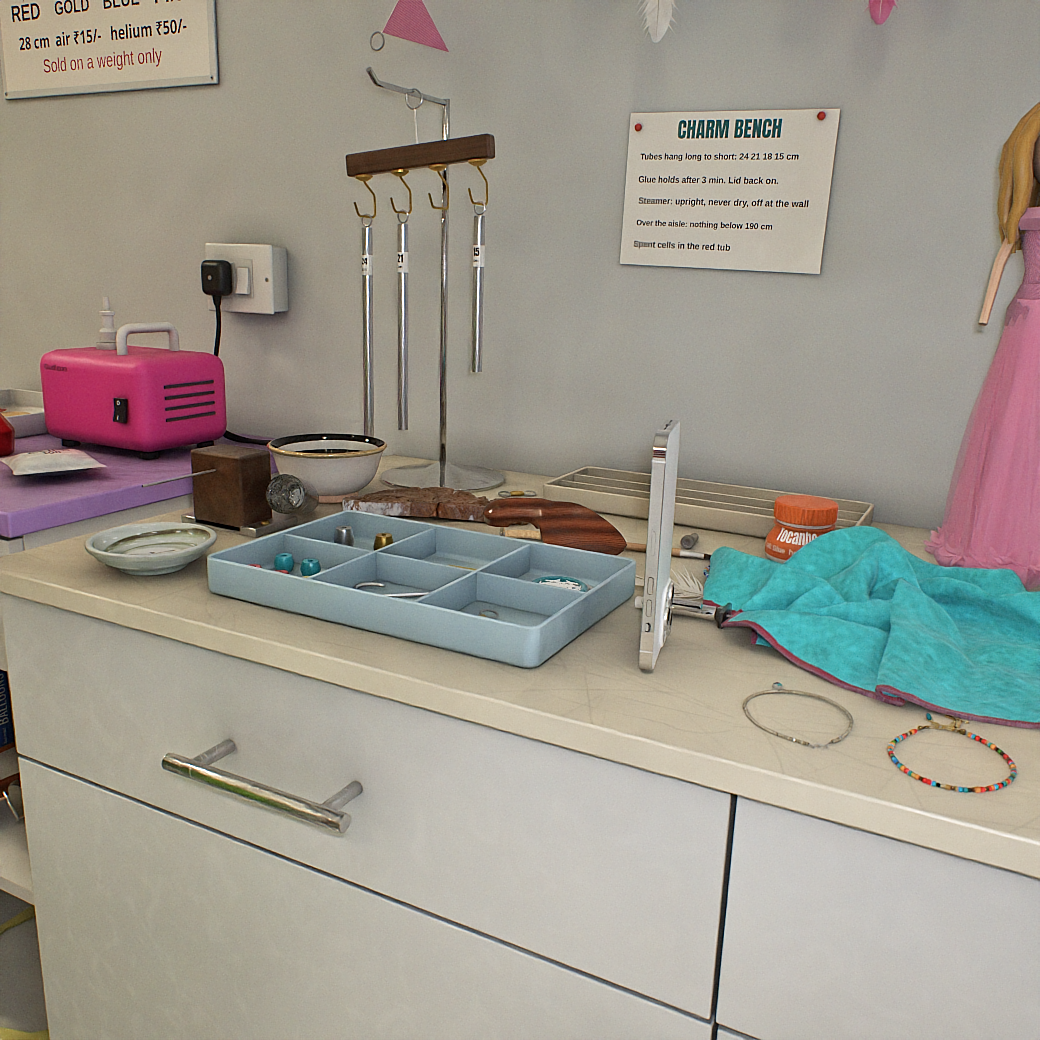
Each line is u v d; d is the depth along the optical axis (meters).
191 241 1.322
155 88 1.291
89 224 1.406
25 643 0.771
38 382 1.532
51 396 1.190
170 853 0.740
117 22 1.293
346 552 0.743
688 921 0.536
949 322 0.906
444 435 1.083
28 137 1.427
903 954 0.481
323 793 0.649
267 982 0.718
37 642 0.763
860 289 0.936
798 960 0.509
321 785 0.648
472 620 0.598
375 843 0.636
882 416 0.951
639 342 1.052
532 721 0.538
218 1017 0.755
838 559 0.738
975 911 0.460
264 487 0.871
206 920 0.737
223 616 0.662
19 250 1.488
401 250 0.985
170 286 1.357
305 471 0.946
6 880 1.097
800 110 0.925
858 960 0.493
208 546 0.749
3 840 1.168
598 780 0.544
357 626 0.644
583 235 1.056
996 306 0.885
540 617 0.670
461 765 0.588
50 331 1.494
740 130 0.954
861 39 0.891
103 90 1.331
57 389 1.182
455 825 0.600
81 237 1.419
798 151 0.933
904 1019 0.488
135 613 0.677
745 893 0.515
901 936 0.480
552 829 0.566
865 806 0.459
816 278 0.953
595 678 0.580
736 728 0.522
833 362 0.962
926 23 0.864
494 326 1.131
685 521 0.927
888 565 0.698
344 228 1.200
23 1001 1.347
